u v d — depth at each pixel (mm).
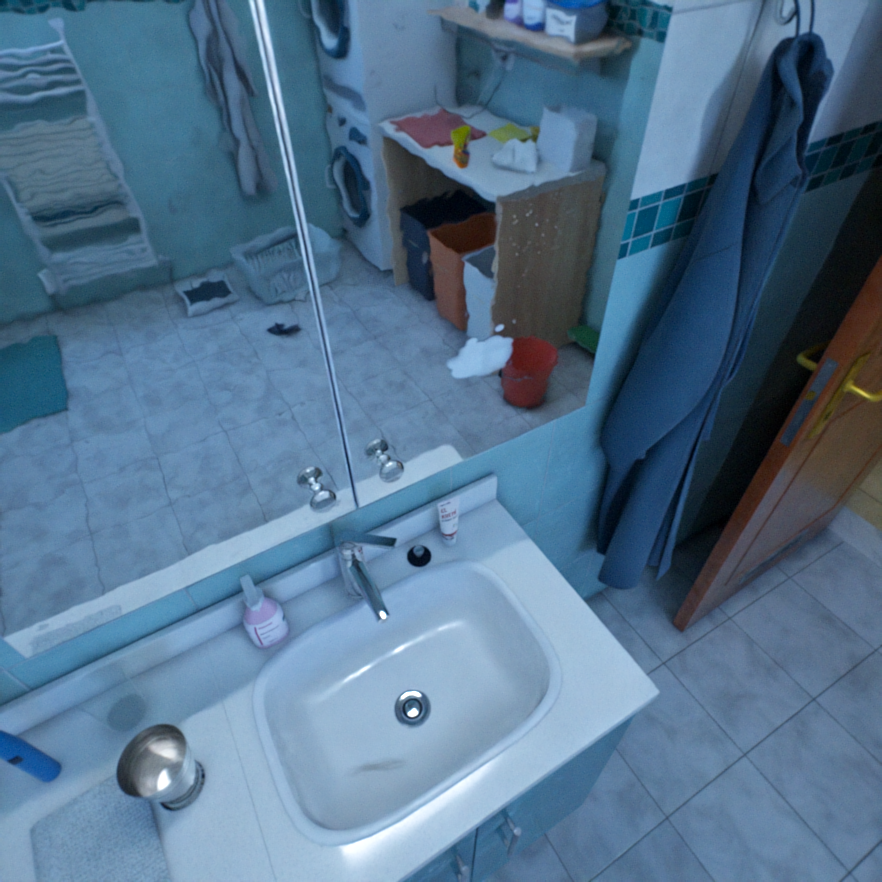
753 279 947
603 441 1277
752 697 1748
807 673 1796
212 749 888
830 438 1386
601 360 1131
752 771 1611
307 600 1060
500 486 1230
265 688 953
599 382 1176
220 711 926
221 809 832
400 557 1120
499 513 1190
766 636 1880
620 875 1456
